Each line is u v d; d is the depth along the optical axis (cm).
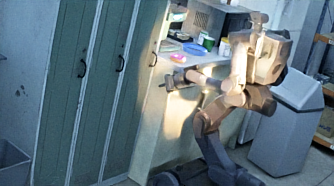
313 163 452.4
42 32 249.1
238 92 292.2
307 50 527.7
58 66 257.6
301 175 423.1
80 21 257.2
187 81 305.0
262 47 296.1
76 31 257.8
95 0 259.4
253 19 301.4
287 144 394.9
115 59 291.3
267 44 293.7
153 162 344.2
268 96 310.0
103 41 277.1
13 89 271.4
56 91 263.6
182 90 336.5
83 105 285.1
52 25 243.5
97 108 296.0
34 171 273.5
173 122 343.7
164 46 335.4
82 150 300.1
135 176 351.9
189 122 361.0
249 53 297.8
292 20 428.2
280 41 290.1
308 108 391.3
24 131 270.0
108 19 273.1
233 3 400.4
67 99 272.5
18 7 259.5
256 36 288.0
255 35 286.8
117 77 299.2
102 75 287.9
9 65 271.0
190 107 353.6
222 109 324.3
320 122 486.1
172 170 336.1
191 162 357.9
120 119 317.9
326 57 511.5
